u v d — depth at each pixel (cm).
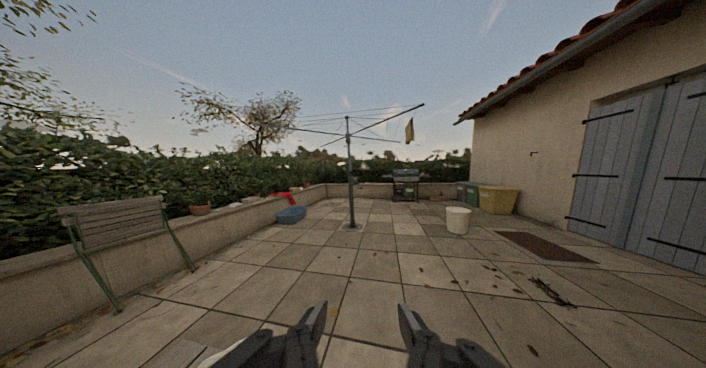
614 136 143.9
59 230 101.0
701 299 88.3
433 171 428.7
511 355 64.7
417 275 114.0
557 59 149.6
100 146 119.7
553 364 61.4
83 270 89.1
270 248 159.5
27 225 98.0
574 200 175.0
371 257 138.7
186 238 135.5
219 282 112.1
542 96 208.1
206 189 190.3
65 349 71.3
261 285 108.2
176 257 128.8
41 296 78.1
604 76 149.6
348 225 216.6
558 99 189.2
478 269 118.9
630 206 134.5
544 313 82.5
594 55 156.4
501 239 166.1
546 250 141.3
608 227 148.7
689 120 108.5
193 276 119.3
